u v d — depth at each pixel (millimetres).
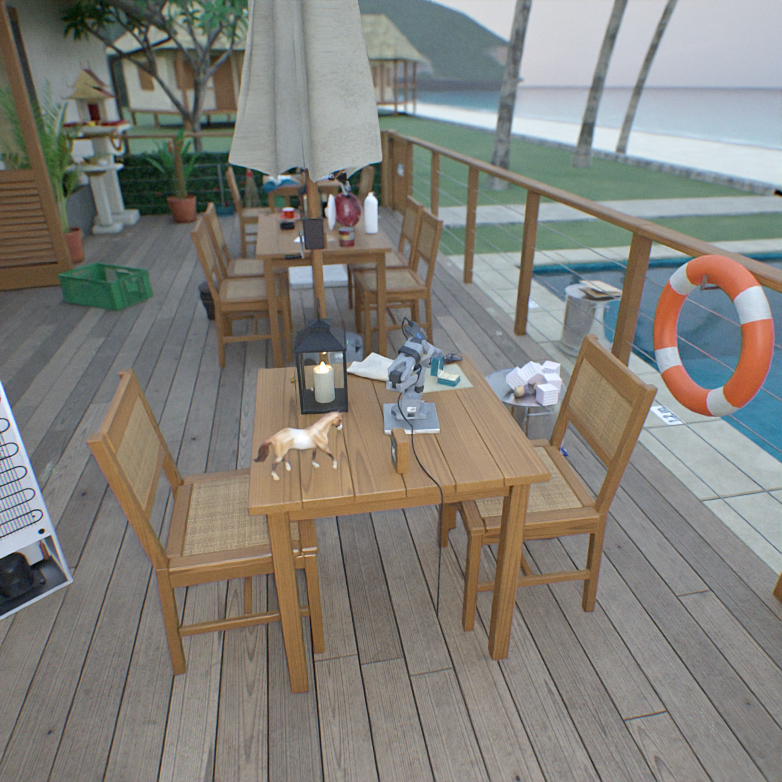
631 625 1961
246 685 1768
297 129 2121
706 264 2084
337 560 2236
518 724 1658
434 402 1792
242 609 2026
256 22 2091
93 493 2603
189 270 5736
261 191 8525
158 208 8379
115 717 1675
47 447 2935
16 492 1891
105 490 2625
